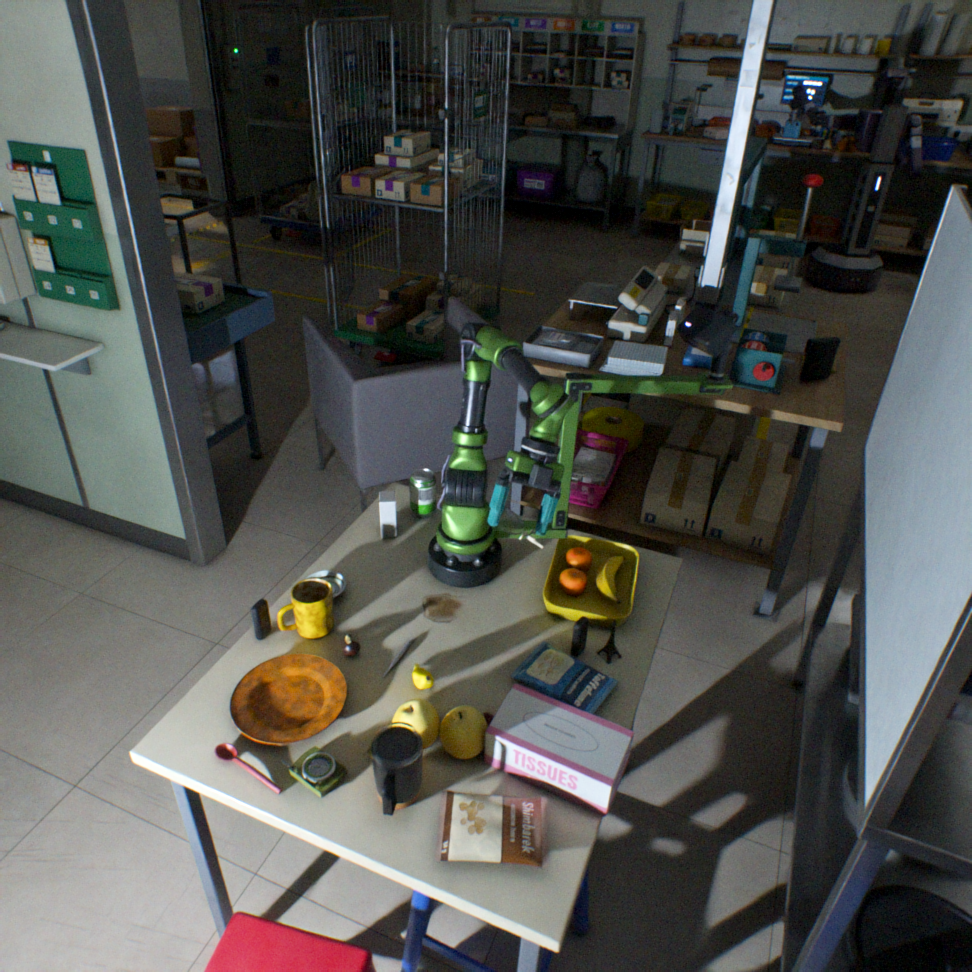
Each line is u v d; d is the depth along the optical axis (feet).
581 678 4.710
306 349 10.336
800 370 8.470
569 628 5.243
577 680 4.693
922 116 19.353
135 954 5.689
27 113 7.119
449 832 3.869
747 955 5.786
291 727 4.476
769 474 9.388
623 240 22.327
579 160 24.306
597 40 22.340
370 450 9.025
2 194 7.762
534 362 8.510
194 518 9.106
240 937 4.402
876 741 3.801
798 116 19.688
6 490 10.470
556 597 5.491
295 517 10.402
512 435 9.842
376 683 4.791
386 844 3.901
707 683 8.081
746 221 12.274
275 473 11.323
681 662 8.323
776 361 7.885
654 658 8.361
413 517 6.295
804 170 21.970
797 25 20.362
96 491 9.649
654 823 6.707
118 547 9.768
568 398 4.247
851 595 9.324
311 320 10.056
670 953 5.787
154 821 6.600
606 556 5.899
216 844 6.441
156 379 8.173
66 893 6.056
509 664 4.950
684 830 6.656
